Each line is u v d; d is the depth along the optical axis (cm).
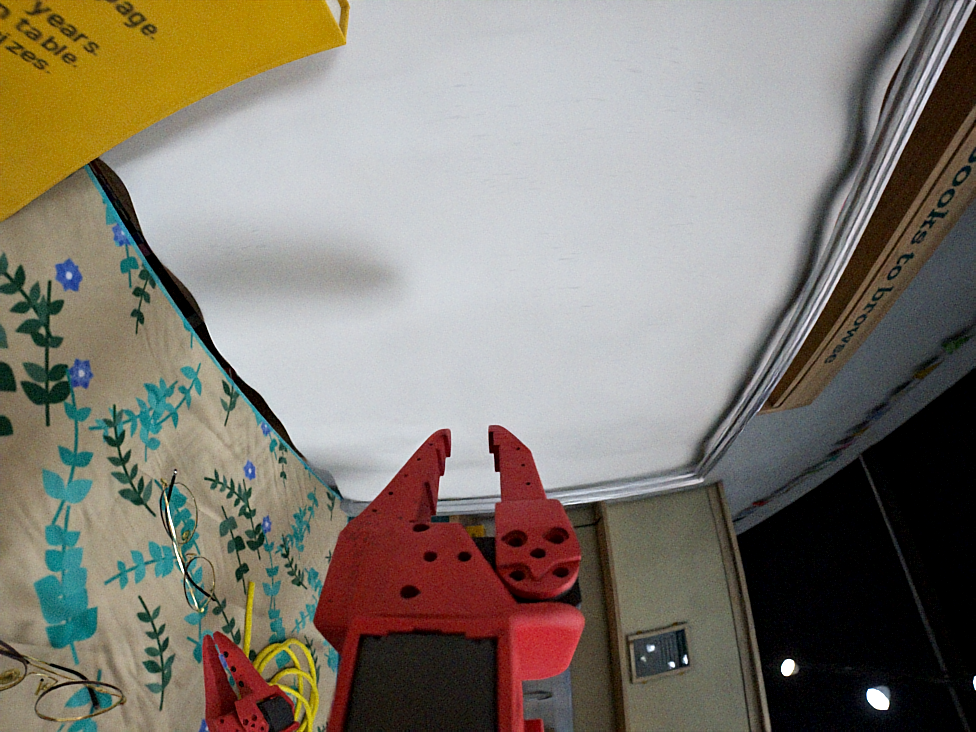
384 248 30.1
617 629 151.1
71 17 5.1
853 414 149.6
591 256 30.3
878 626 170.9
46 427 15.5
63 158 10.0
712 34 16.1
